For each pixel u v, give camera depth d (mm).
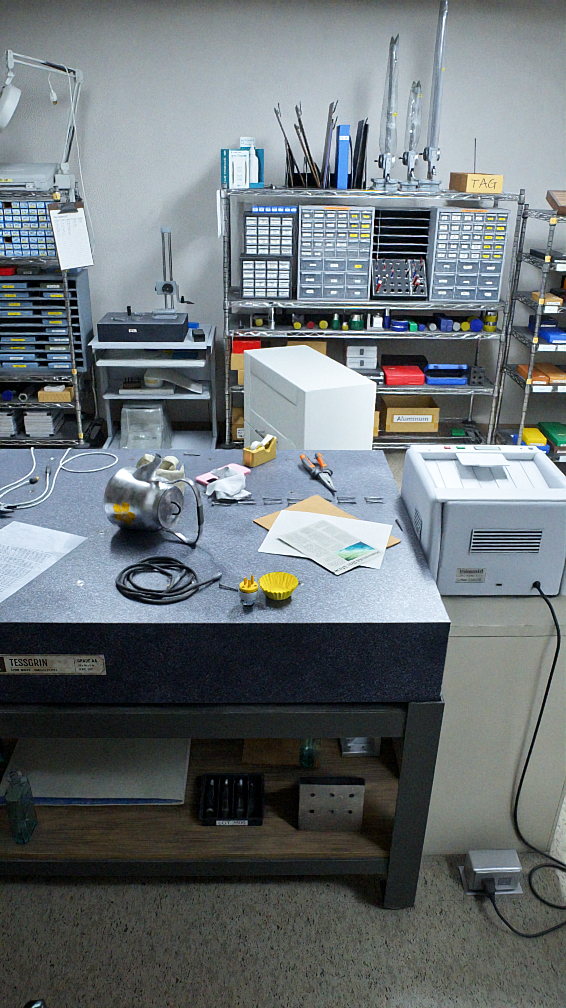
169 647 1461
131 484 1693
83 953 1722
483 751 1828
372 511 1888
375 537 1751
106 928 1781
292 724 1550
